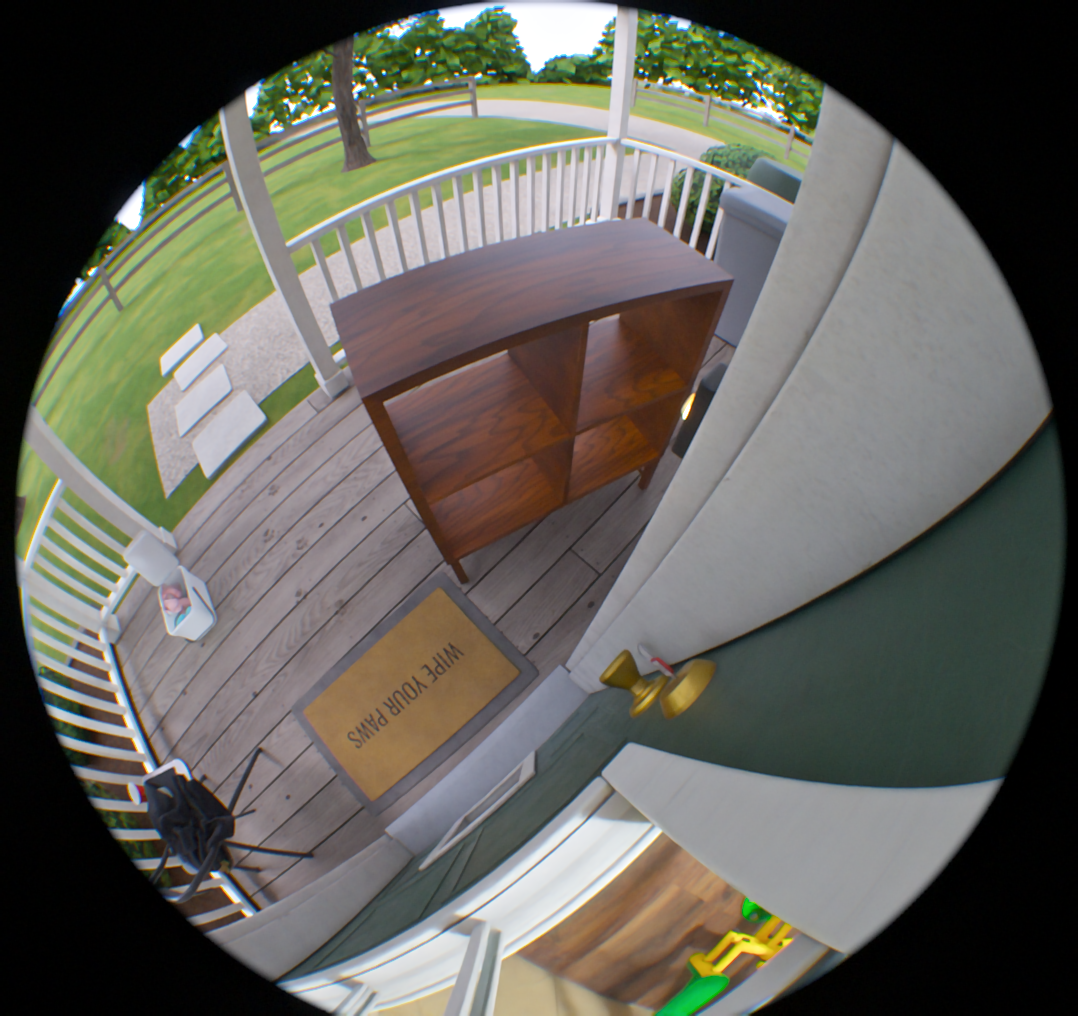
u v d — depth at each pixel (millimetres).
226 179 3105
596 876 246
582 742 623
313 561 1493
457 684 1317
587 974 829
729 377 189
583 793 301
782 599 242
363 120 3999
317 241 1201
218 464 1689
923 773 54
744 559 248
